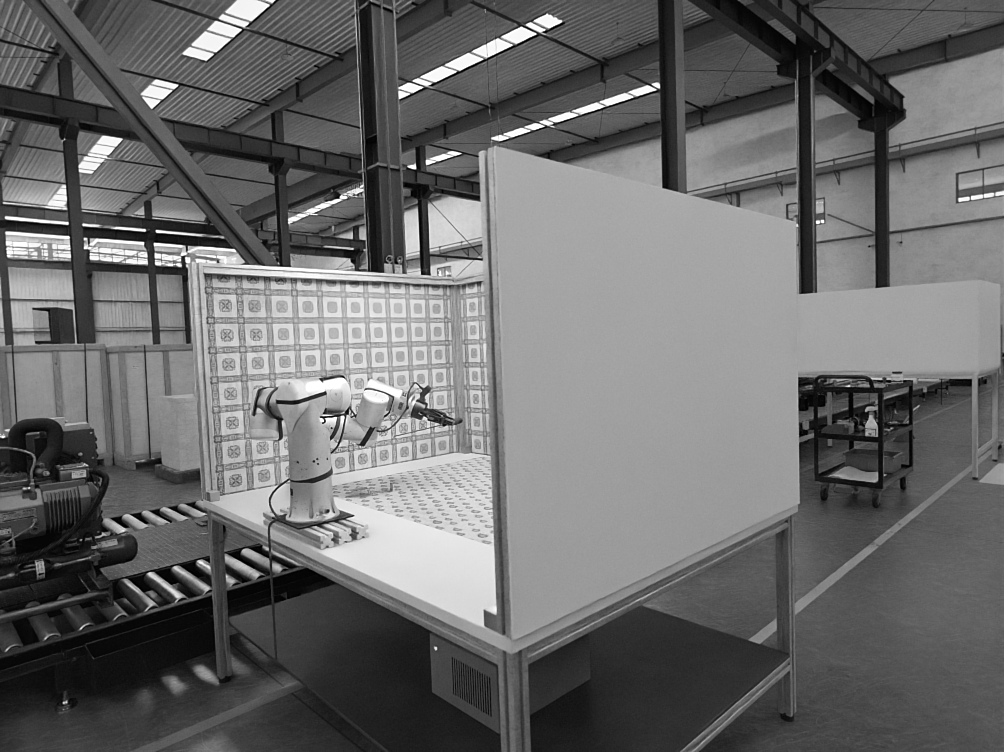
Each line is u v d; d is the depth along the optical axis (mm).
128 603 3286
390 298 3003
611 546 1371
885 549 3666
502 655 1213
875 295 5689
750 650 2080
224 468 2490
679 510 1556
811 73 17832
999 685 2234
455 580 1488
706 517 1645
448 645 1825
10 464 2676
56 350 7183
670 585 1562
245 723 2176
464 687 1780
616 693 1857
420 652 2152
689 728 1677
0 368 6837
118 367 7265
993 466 5735
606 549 1359
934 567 3361
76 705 2330
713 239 1654
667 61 13172
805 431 7273
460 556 1657
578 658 1902
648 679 1927
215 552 2420
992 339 5599
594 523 1330
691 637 2186
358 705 1845
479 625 1244
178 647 2449
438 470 2824
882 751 1907
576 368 1285
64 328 7543
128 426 7207
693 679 1917
